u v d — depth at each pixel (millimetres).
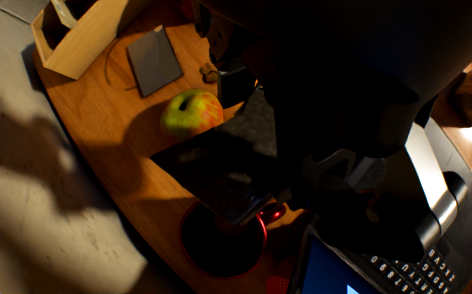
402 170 51
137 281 280
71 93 371
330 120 60
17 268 146
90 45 333
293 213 313
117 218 353
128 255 308
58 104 376
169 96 342
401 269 270
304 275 205
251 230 316
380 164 284
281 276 252
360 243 68
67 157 349
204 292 325
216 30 86
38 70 392
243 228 317
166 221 336
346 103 52
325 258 250
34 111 337
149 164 343
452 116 282
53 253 201
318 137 71
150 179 342
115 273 260
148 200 341
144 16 356
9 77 312
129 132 349
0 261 132
